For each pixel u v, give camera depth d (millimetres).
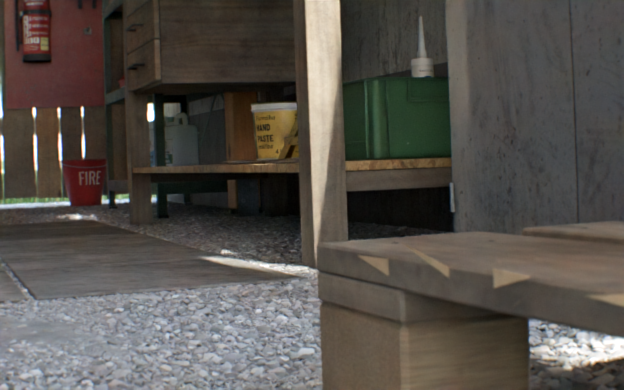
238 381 977
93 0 5812
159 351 1167
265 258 2257
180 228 3358
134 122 3652
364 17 3243
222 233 3036
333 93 1997
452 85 1814
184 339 1222
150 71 3289
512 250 676
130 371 1051
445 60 2763
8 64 5665
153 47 3236
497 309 560
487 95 1704
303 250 2043
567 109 1492
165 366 1068
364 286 719
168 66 3238
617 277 509
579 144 1468
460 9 1773
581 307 488
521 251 666
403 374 671
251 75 3337
